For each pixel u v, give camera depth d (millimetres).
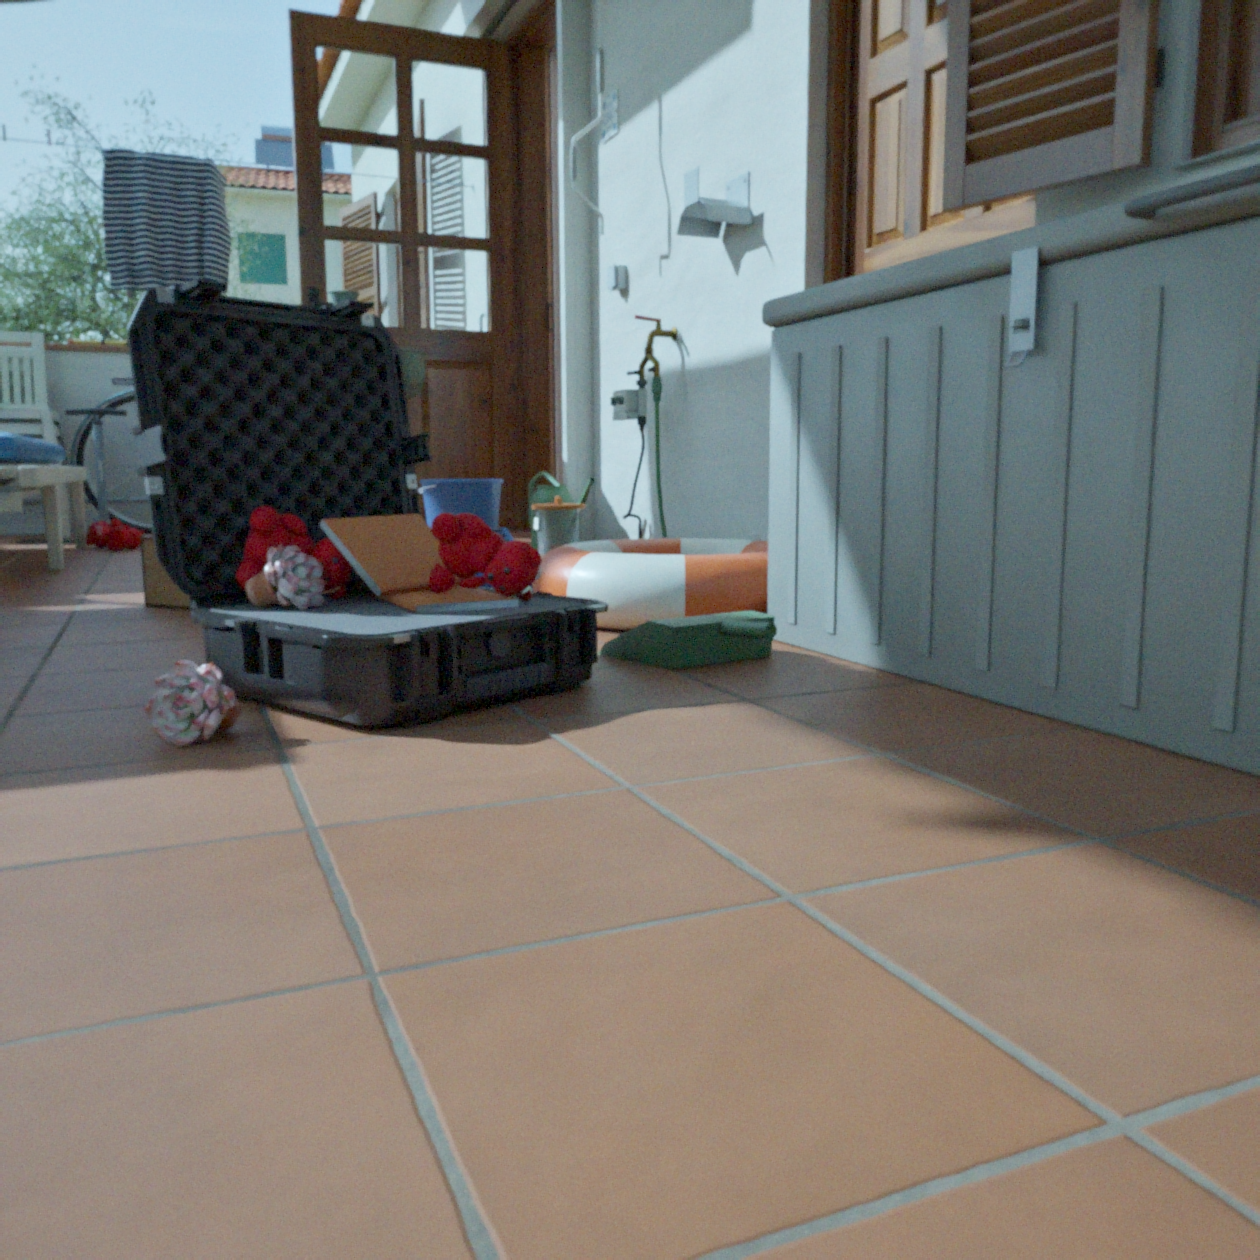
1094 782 1068
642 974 668
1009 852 876
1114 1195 464
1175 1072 558
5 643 1947
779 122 2939
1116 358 1208
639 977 664
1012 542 1374
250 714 1378
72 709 1410
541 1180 475
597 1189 469
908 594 1574
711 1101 534
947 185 2104
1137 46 1778
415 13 6547
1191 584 1136
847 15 2782
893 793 1035
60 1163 488
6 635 2041
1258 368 1049
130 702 1451
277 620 1388
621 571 1996
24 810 994
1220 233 1082
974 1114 523
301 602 1475
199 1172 482
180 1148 499
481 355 5154
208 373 1564
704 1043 588
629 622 2005
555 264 5257
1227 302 1079
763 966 678
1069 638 1296
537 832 928
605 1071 561
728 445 3310
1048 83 1932
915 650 1567
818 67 2813
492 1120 519
